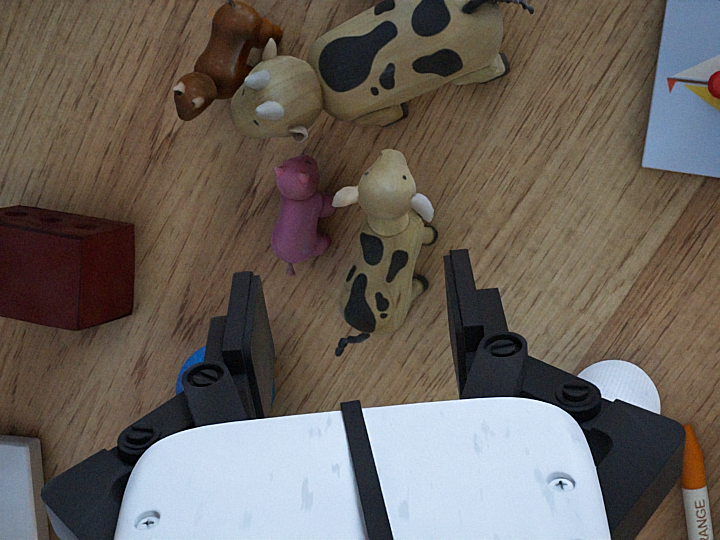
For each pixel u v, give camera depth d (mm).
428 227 493
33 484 586
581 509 196
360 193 427
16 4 555
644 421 236
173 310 553
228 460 217
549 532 190
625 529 215
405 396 517
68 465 591
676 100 446
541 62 470
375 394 522
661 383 475
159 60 533
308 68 435
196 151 534
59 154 561
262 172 523
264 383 281
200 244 541
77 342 576
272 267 530
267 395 284
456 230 496
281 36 506
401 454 211
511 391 239
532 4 468
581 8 461
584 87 466
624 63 459
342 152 508
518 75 475
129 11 534
